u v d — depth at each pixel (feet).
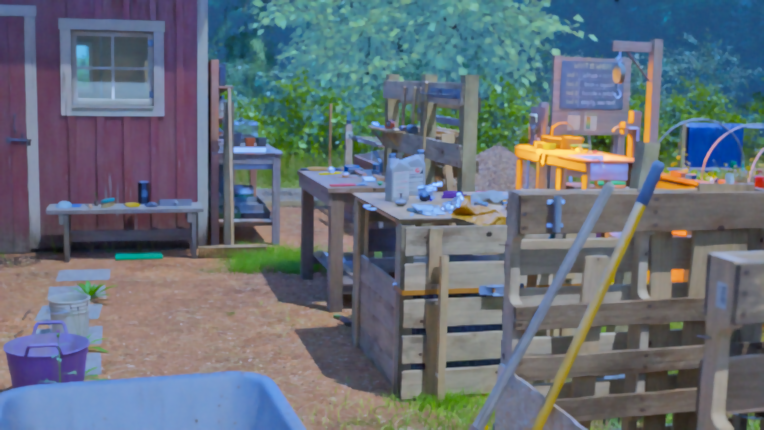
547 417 9.414
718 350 6.829
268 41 73.594
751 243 11.457
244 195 33.122
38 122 26.497
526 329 10.352
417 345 15.190
